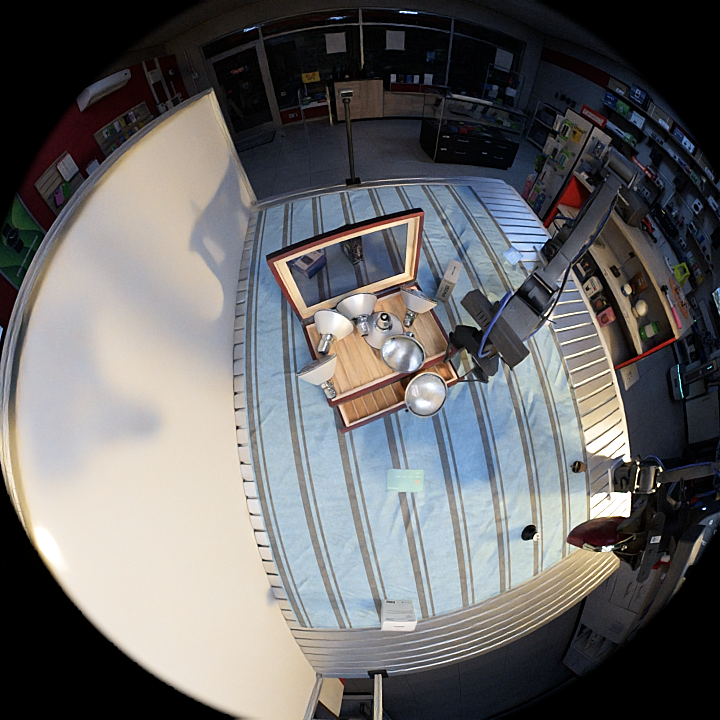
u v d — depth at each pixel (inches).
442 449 20.56
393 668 10.18
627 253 35.25
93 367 6.57
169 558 7.07
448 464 20.06
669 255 45.13
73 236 4.23
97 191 4.96
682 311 20.55
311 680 7.48
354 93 93.80
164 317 13.45
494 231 29.64
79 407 5.14
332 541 17.75
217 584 9.46
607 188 8.97
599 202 9.87
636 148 36.78
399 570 16.51
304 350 24.05
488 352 15.89
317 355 21.39
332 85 93.02
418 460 20.31
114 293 8.37
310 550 17.35
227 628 6.79
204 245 19.37
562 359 23.03
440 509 18.62
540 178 50.65
